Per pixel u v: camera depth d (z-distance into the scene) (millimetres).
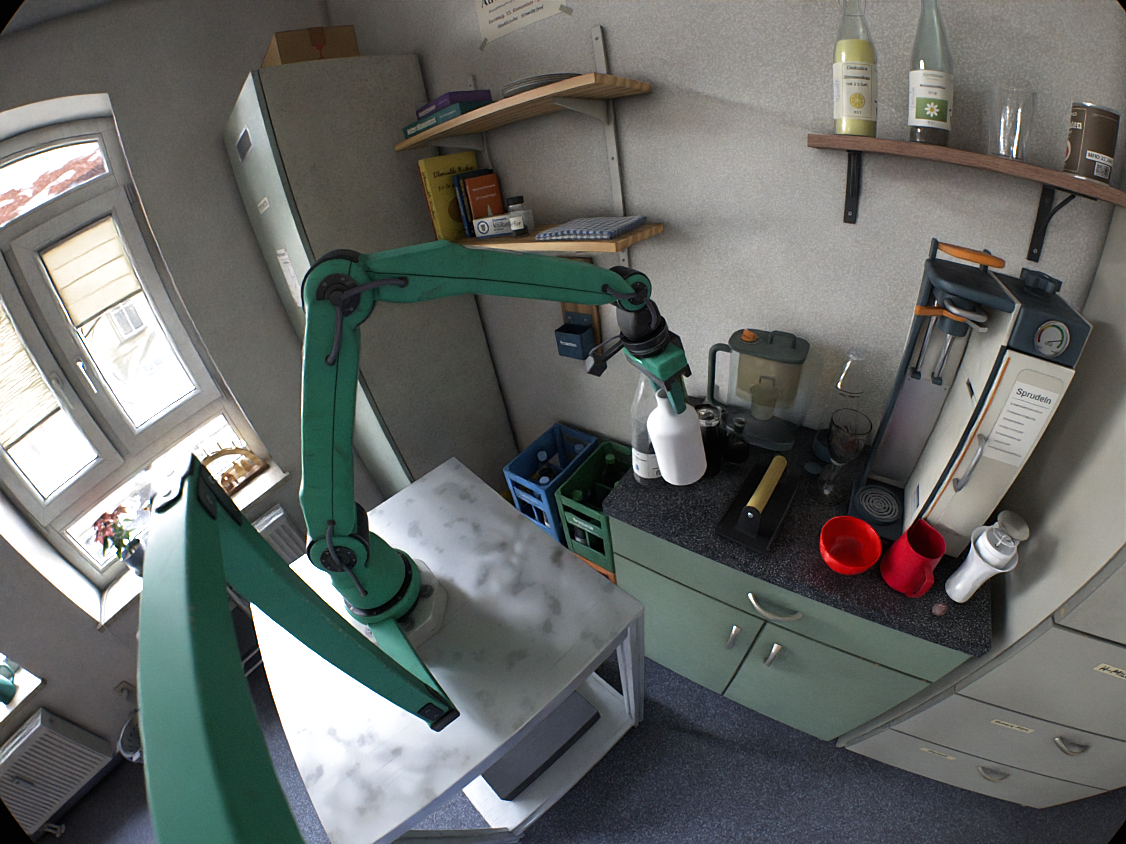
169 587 98
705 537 704
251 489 1437
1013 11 211
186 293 1013
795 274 741
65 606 723
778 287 781
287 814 61
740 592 715
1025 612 372
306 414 356
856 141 403
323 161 838
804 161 600
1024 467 512
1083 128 197
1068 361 273
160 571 104
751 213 727
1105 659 232
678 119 693
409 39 901
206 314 1095
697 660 1018
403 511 815
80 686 725
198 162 891
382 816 339
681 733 1060
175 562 108
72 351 801
